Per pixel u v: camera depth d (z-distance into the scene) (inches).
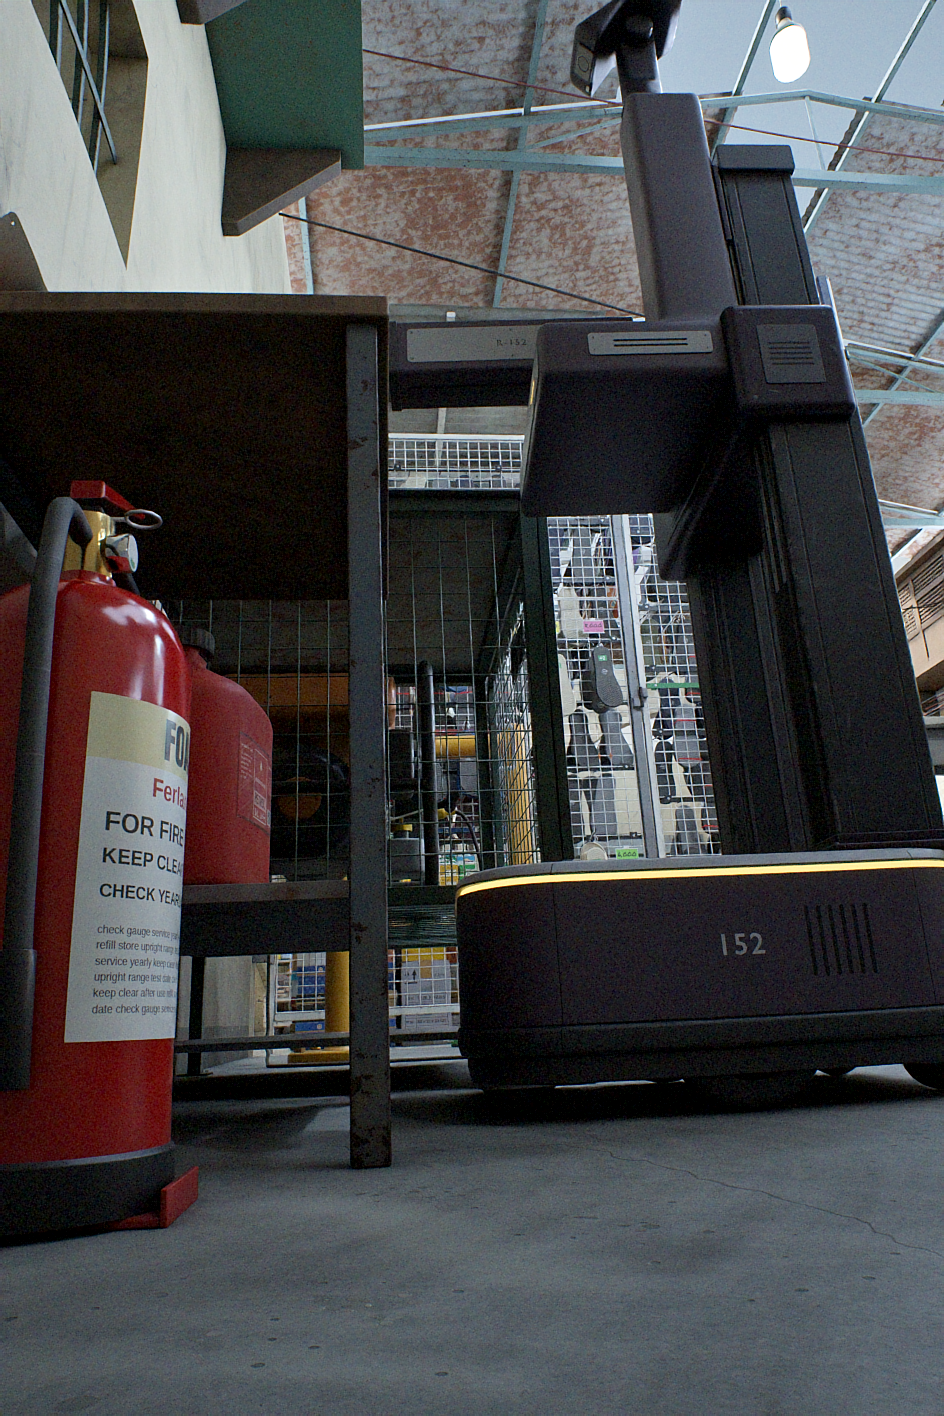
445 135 211.41
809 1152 25.03
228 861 31.69
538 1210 19.59
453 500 65.43
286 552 52.46
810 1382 9.85
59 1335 12.53
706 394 47.46
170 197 87.48
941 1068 37.43
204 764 32.20
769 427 45.25
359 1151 26.50
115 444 42.14
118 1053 19.96
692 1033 35.22
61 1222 18.16
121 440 41.88
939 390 310.86
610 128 221.02
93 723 21.49
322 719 67.52
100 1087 19.47
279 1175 25.75
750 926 36.67
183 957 89.31
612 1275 14.34
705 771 157.66
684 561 59.06
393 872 67.74
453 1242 17.08
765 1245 15.56
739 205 50.17
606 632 164.98
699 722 169.36
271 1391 10.27
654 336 46.37
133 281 74.09
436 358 54.01
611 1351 11.02
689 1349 10.94
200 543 51.09
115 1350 11.82
